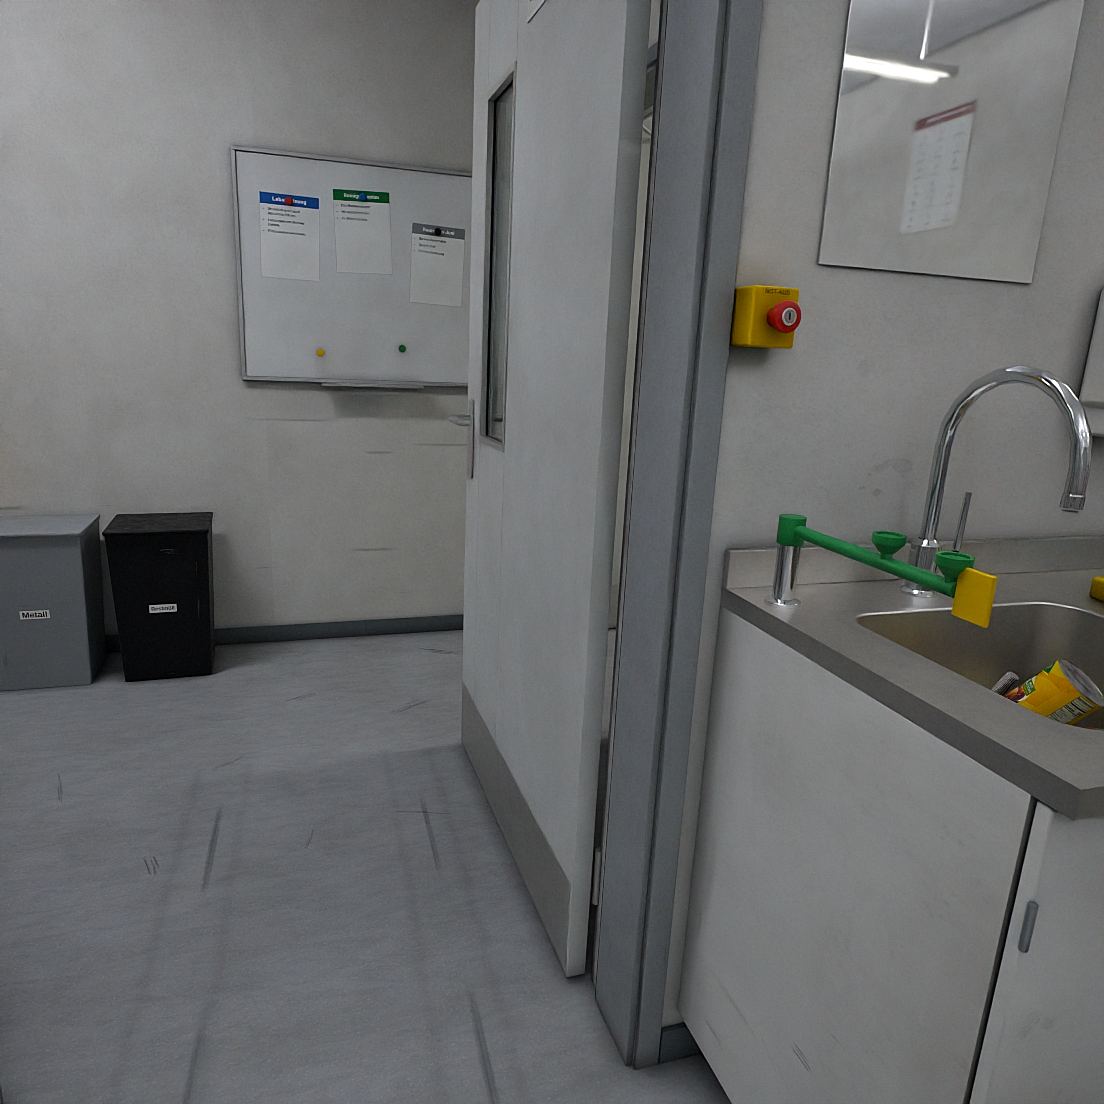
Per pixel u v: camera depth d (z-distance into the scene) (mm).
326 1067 1384
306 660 3148
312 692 2863
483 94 1983
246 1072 1368
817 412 1192
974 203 1178
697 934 1333
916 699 841
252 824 2068
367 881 1869
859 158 1103
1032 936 729
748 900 1175
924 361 1227
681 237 1109
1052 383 992
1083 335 1310
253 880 1854
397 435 3278
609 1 1226
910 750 851
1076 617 1191
